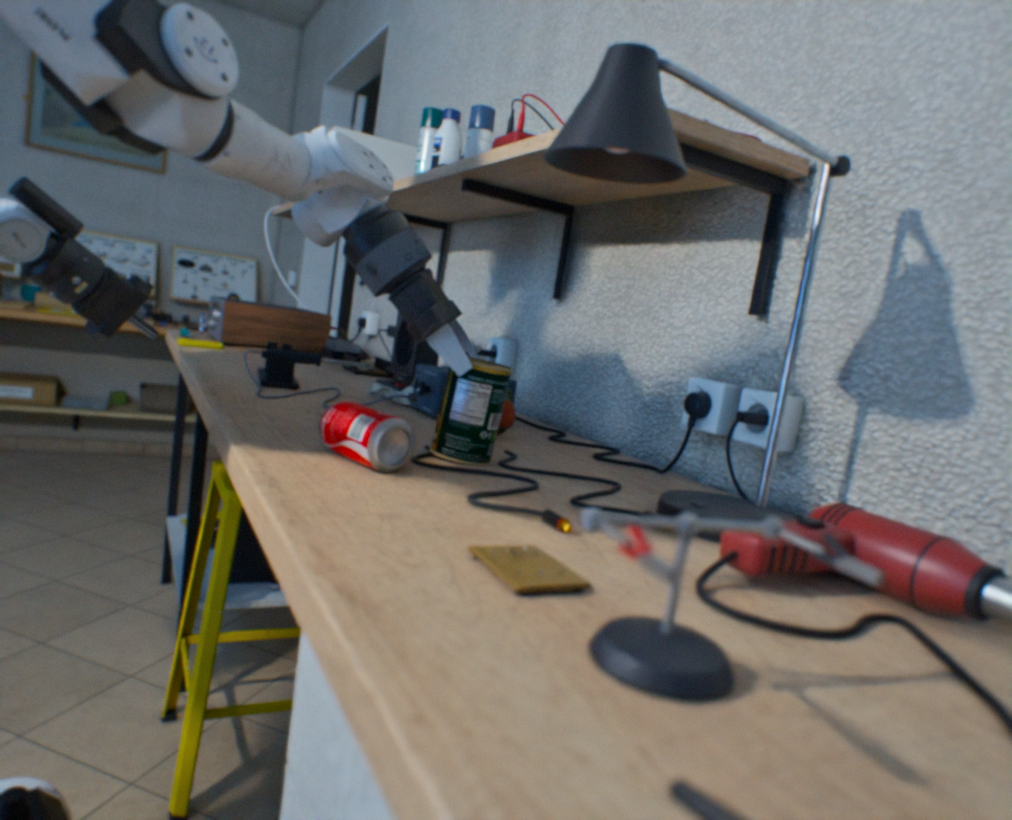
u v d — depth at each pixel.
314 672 0.496
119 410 3.613
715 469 0.998
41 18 0.535
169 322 3.580
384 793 0.309
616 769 0.301
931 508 0.729
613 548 0.622
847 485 0.816
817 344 0.865
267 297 4.108
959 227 0.724
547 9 1.514
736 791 0.297
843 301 0.837
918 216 0.763
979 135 0.713
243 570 1.895
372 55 2.866
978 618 0.535
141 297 1.117
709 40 1.069
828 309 0.855
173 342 1.873
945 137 0.743
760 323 0.945
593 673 0.385
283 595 1.871
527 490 0.785
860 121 0.833
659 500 0.760
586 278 1.312
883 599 0.591
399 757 0.297
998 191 0.693
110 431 3.857
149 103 0.621
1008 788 0.330
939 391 0.731
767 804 0.292
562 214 1.335
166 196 3.770
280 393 1.236
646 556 0.319
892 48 0.803
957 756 0.352
